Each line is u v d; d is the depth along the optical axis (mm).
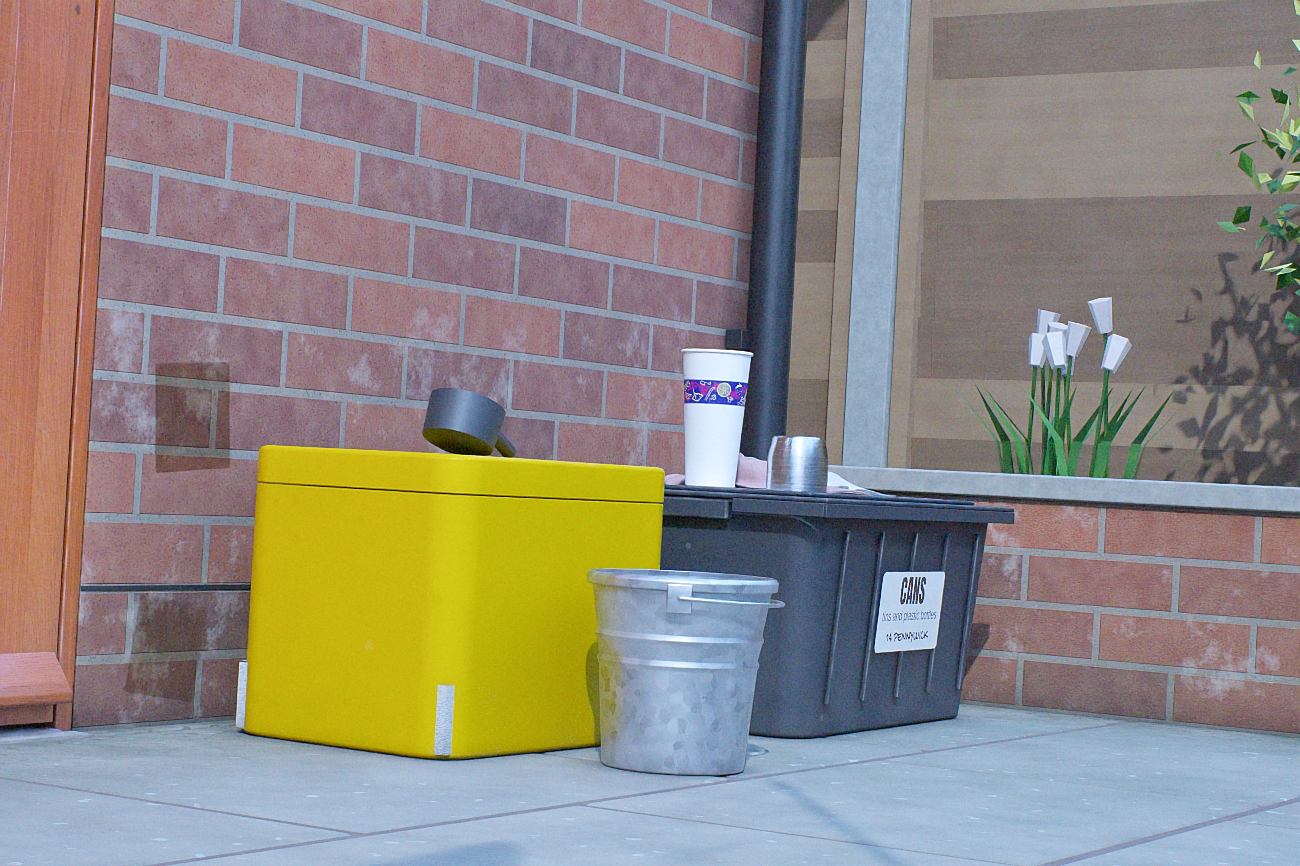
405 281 2997
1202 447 4504
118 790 2128
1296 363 4414
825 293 4930
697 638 2452
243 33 2733
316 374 2861
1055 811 2339
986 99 4759
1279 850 2151
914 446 4804
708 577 2631
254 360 2768
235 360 2741
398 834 1962
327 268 2871
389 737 2500
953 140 4801
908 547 3072
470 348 3115
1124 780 2643
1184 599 3369
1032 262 4690
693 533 2928
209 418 2708
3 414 2455
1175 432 4530
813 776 2520
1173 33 4565
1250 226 4470
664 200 3498
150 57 2611
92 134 2543
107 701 2590
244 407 2757
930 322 4798
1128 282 4589
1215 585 3347
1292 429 4412
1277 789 2637
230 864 1770
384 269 2961
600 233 3360
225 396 2729
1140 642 3400
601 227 3362
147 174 2613
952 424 4771
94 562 2567
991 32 4760
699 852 1953
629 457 3443
